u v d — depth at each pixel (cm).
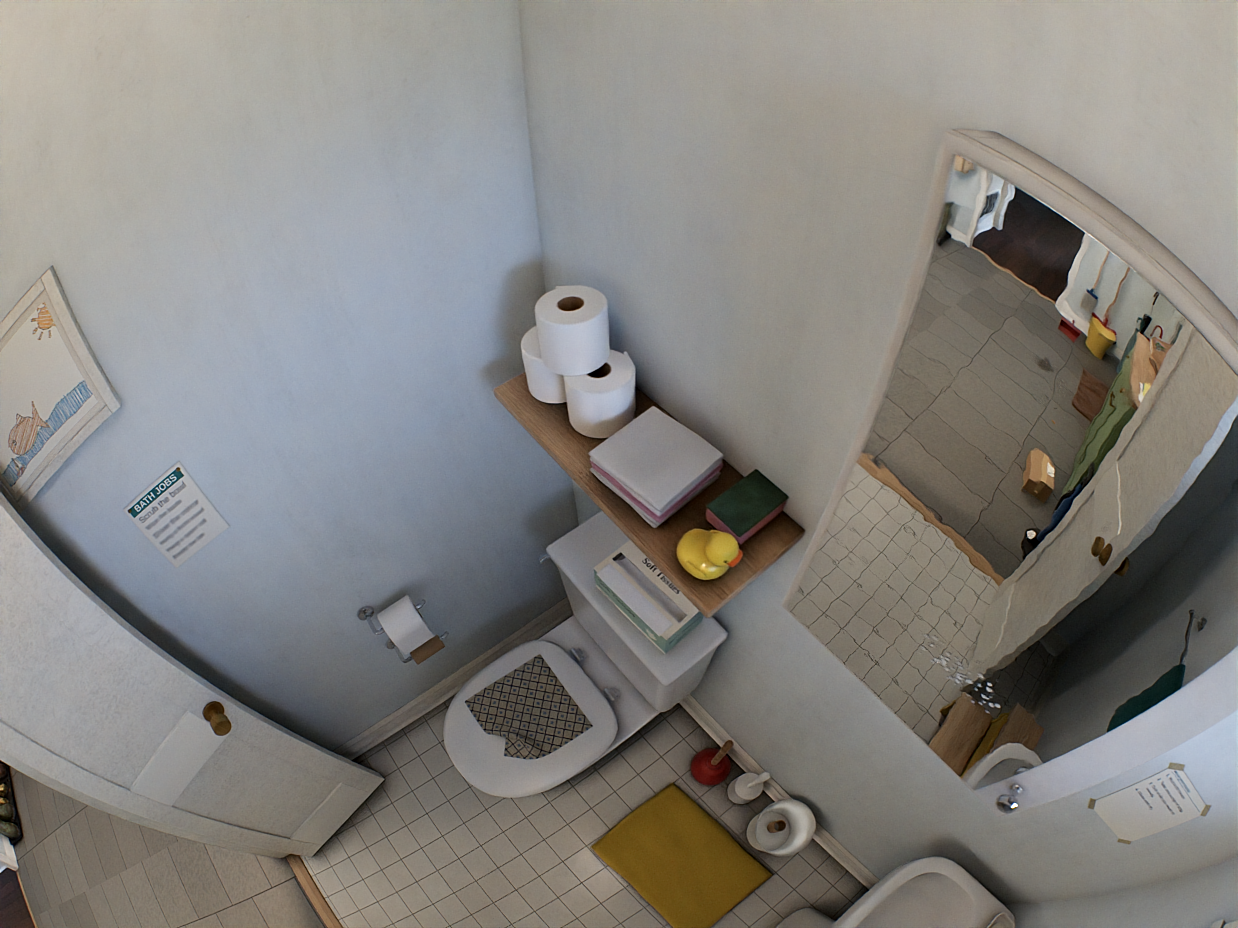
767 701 126.0
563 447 90.0
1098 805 43.5
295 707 131.1
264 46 38.7
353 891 133.0
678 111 53.7
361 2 43.3
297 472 92.1
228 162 48.2
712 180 57.1
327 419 90.6
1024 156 23.1
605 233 80.2
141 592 74.2
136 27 19.1
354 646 134.9
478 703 139.4
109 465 57.8
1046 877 57.3
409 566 131.7
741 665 127.3
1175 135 12.8
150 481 66.7
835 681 94.5
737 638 120.9
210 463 75.7
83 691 50.8
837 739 105.4
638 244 75.5
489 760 129.6
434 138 69.5
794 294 58.0
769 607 101.4
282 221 61.4
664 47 47.9
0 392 30.7
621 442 82.2
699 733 176.8
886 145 37.3
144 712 66.6
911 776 86.6
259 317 68.6
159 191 42.0
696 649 116.7
